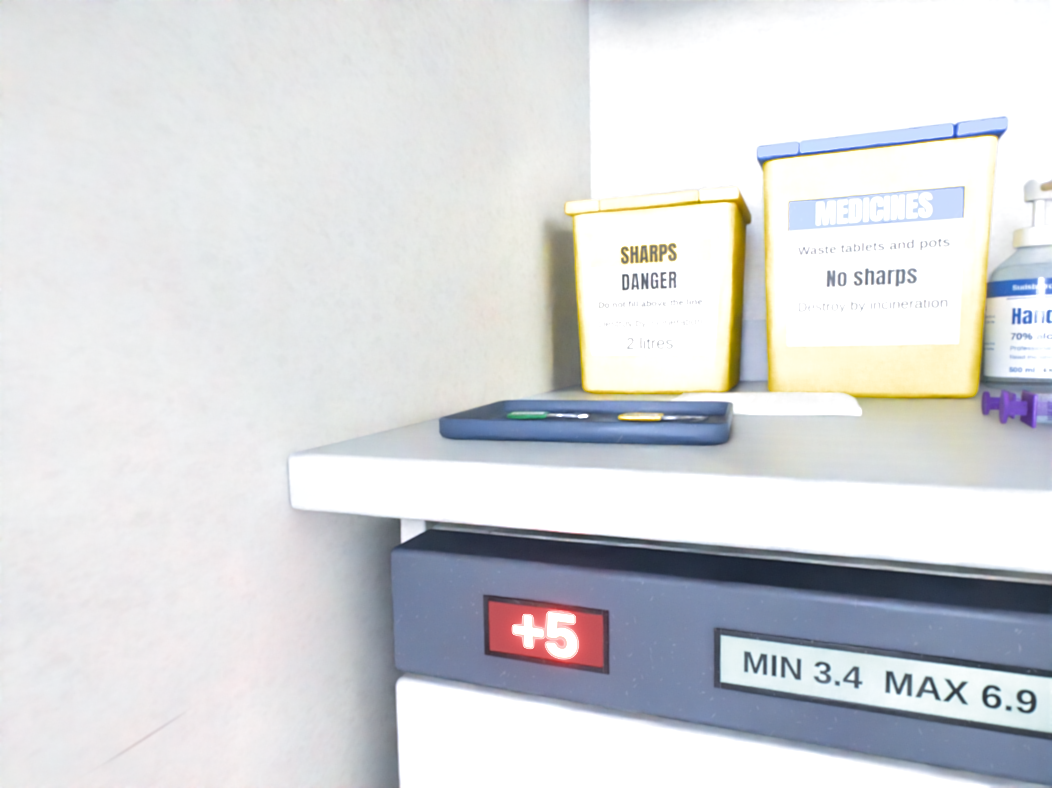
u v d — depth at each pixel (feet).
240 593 1.110
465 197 1.821
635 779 1.125
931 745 0.963
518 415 1.511
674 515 0.964
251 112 1.118
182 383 1.001
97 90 0.876
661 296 2.120
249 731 1.132
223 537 1.076
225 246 1.072
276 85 1.170
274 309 1.172
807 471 0.948
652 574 1.093
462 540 1.293
